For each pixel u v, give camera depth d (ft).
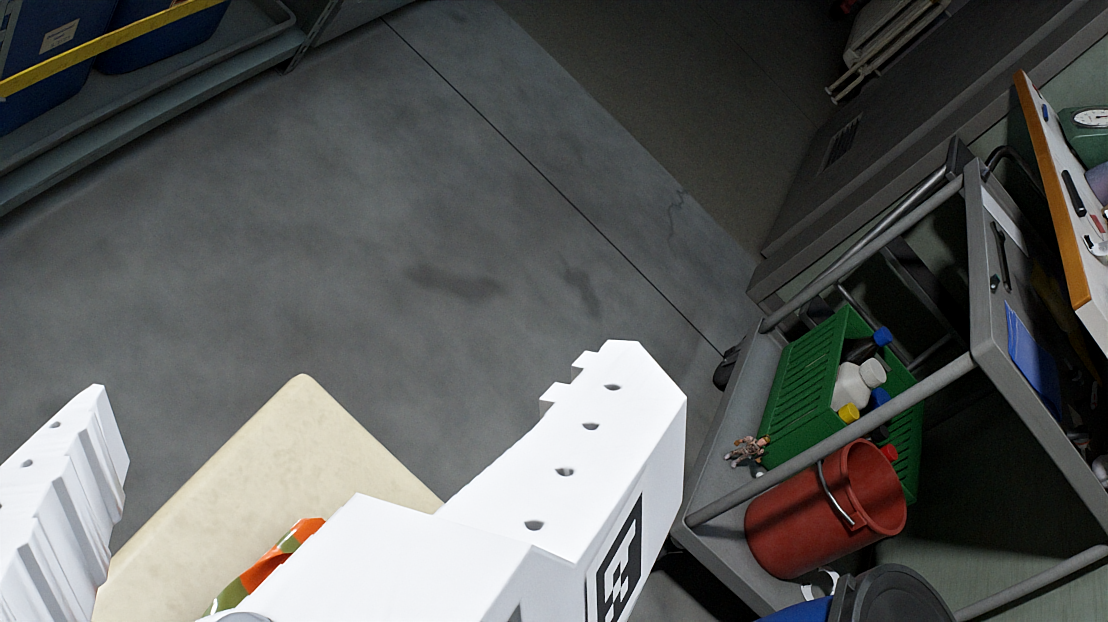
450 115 6.403
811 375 5.571
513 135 6.747
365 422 4.525
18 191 3.589
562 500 0.294
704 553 4.671
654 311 6.612
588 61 8.168
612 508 0.289
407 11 6.820
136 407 3.760
